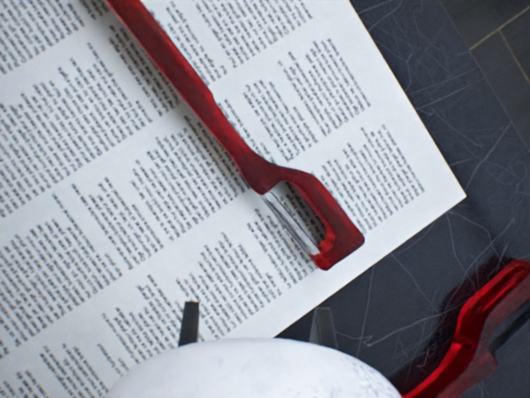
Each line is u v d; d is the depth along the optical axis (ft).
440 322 0.936
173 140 0.844
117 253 0.836
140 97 0.833
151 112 0.837
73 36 0.813
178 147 0.846
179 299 0.855
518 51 4.166
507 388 0.963
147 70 0.833
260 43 0.862
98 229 0.829
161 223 0.846
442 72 0.919
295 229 0.842
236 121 0.860
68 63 0.813
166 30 0.836
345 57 0.888
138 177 0.837
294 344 0.396
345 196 0.896
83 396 0.835
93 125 0.822
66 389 0.830
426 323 0.931
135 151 0.835
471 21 4.089
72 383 0.831
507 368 0.961
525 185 0.954
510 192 0.950
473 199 0.938
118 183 0.832
